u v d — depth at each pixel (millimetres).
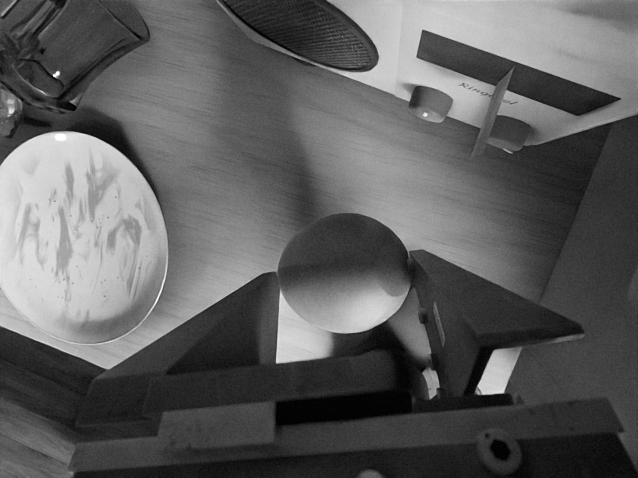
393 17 137
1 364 1612
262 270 299
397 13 133
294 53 236
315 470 57
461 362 84
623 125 358
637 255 287
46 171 318
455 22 122
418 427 59
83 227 322
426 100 196
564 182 245
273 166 285
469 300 85
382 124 264
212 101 288
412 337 271
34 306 335
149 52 293
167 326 326
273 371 65
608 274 314
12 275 335
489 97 177
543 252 254
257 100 281
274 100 278
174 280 318
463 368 83
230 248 302
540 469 51
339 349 295
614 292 300
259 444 58
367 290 138
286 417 66
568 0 106
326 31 177
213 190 298
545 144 244
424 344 269
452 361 96
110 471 64
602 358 291
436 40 141
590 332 315
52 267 335
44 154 311
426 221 267
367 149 269
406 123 261
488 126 147
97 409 73
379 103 263
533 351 398
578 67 119
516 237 256
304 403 63
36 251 335
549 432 55
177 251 313
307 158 279
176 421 63
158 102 298
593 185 379
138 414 70
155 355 85
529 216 252
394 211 271
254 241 297
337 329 153
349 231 146
